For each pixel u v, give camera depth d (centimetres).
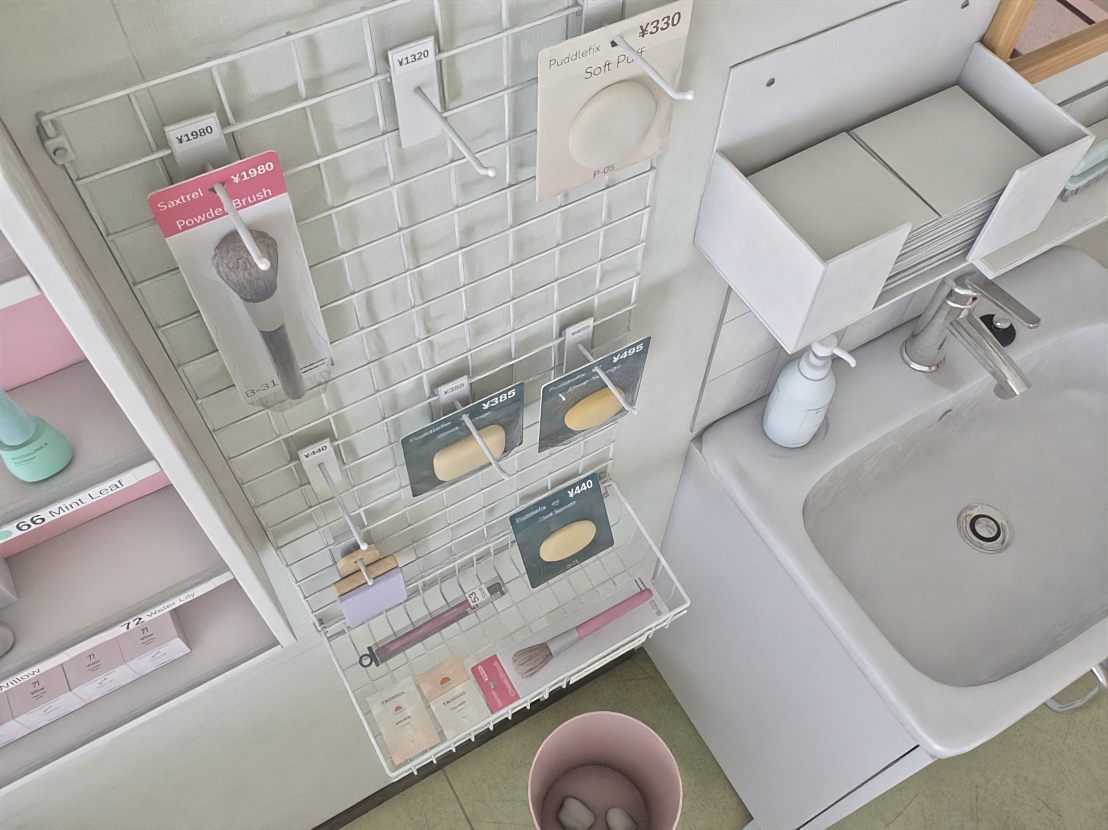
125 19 40.3
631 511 100.9
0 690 57.8
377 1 46.0
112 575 60.9
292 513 77.3
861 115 75.8
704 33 59.7
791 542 100.9
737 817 161.3
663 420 102.3
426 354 70.2
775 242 67.2
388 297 63.1
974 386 113.4
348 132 51.0
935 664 107.8
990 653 108.4
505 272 67.7
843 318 72.0
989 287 100.0
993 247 77.2
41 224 36.4
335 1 44.8
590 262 72.3
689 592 133.0
